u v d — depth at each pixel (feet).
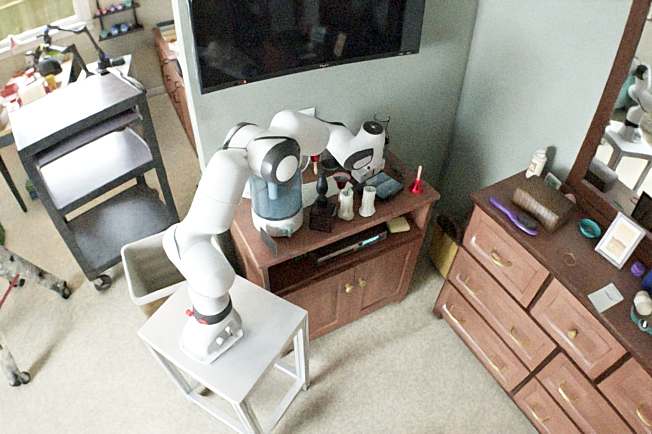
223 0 3.348
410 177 5.385
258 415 5.271
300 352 4.640
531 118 5.231
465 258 5.304
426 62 5.560
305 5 3.783
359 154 4.008
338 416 5.285
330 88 5.065
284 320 4.045
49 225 8.138
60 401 5.071
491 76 5.643
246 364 3.646
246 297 4.254
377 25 4.355
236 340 3.814
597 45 3.807
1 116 6.837
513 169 5.903
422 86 5.843
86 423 4.871
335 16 4.030
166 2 11.266
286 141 3.015
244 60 3.880
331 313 5.716
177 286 4.829
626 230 3.677
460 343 6.171
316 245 4.456
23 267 5.485
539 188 4.478
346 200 4.537
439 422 5.151
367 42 4.453
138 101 5.502
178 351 3.710
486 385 5.555
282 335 3.908
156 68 12.598
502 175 6.172
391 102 5.750
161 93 13.250
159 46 10.992
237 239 5.285
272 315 4.088
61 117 5.065
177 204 8.739
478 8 5.303
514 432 4.903
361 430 5.113
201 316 3.543
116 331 6.202
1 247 4.941
